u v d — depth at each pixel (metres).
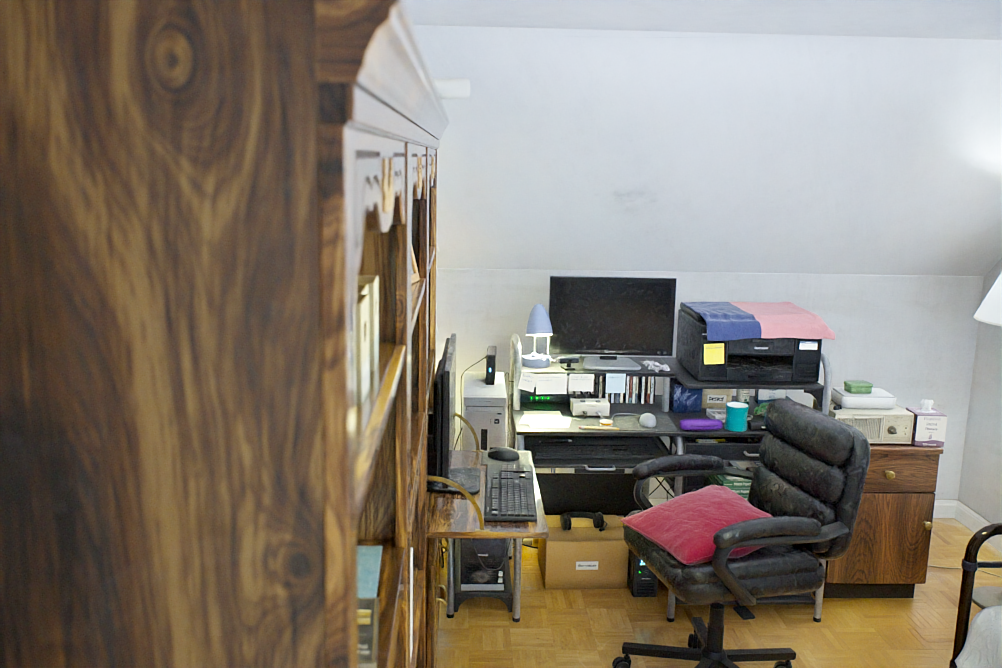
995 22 2.688
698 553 2.689
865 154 3.565
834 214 3.906
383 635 1.235
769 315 3.471
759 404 3.743
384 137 1.013
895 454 3.503
